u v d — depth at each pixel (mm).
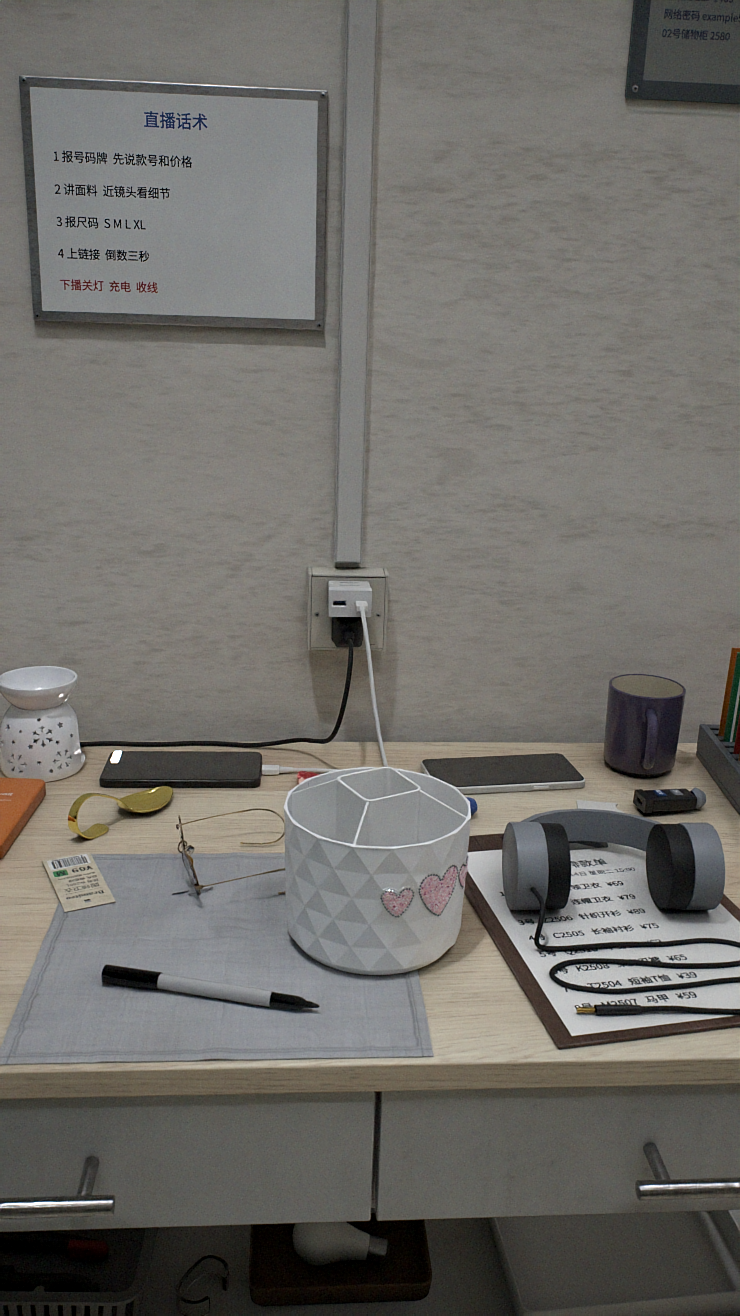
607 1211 762
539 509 1184
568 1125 737
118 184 1049
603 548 1203
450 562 1195
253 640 1207
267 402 1130
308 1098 716
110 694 1214
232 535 1169
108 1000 748
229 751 1179
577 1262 1240
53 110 1026
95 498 1147
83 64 1024
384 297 1106
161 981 755
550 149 1075
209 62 1031
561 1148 743
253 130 1043
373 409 1139
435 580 1200
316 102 1040
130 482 1145
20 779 1054
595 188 1089
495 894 898
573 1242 1266
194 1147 721
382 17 1029
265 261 1080
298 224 1072
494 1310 1181
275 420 1136
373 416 1141
